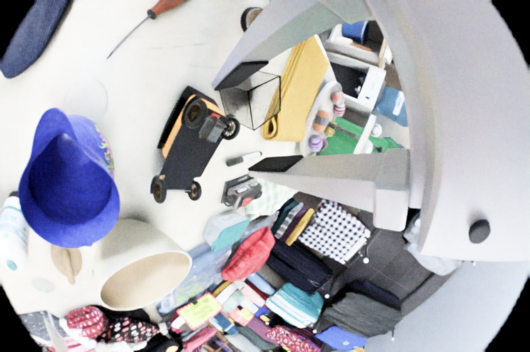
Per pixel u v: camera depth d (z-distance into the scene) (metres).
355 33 0.792
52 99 0.055
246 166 0.458
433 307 0.569
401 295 0.934
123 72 0.120
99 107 0.116
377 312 0.762
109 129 0.141
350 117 1.201
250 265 0.738
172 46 0.148
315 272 1.233
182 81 0.193
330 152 1.096
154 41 0.126
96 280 0.096
